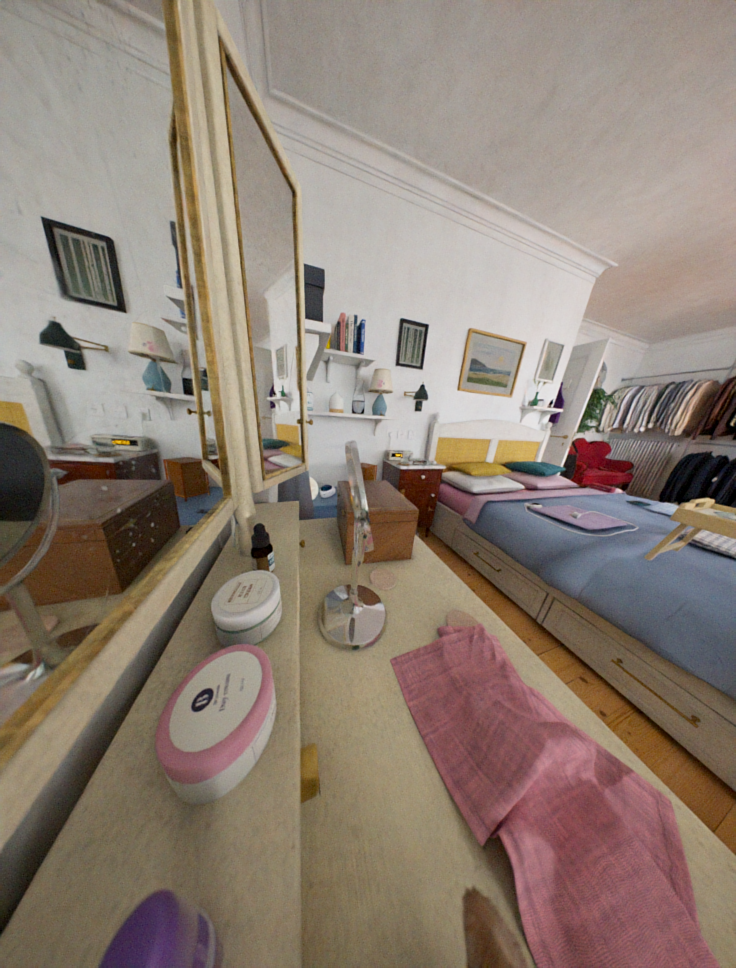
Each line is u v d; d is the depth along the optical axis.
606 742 0.203
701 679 0.624
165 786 0.120
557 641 1.042
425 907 0.128
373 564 0.442
